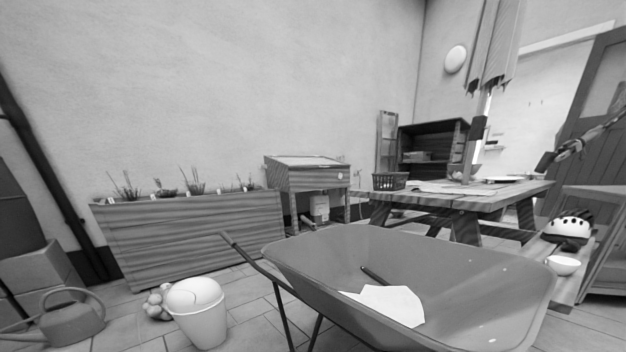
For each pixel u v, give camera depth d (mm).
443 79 3286
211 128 2024
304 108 2517
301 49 2301
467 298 799
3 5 1240
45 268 1330
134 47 1587
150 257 1682
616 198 1231
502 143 4683
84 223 1702
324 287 583
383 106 3263
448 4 2986
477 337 499
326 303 705
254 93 2155
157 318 1386
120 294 1697
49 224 1593
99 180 1682
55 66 1406
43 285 1346
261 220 2156
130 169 1770
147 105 1719
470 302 762
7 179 1215
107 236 1490
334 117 2799
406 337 472
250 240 2148
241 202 1982
